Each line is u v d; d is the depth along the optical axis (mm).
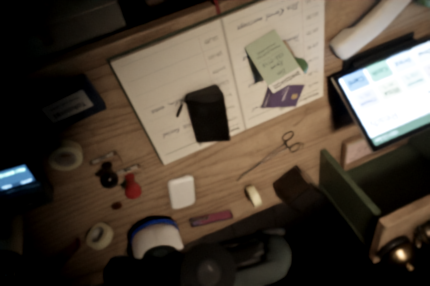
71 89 517
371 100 675
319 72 684
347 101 675
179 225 874
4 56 585
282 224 2669
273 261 120
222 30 548
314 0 572
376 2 635
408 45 698
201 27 532
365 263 4008
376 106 674
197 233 928
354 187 785
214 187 824
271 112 710
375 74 689
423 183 910
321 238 3103
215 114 613
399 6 615
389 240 753
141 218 802
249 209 942
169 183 743
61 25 629
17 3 763
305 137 823
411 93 682
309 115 775
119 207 747
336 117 815
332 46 645
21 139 553
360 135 882
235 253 121
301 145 837
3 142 521
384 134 660
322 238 3111
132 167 676
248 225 2496
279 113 720
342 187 836
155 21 531
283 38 600
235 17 541
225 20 538
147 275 113
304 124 790
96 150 628
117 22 589
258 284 121
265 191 913
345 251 3527
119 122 606
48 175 626
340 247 3351
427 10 693
